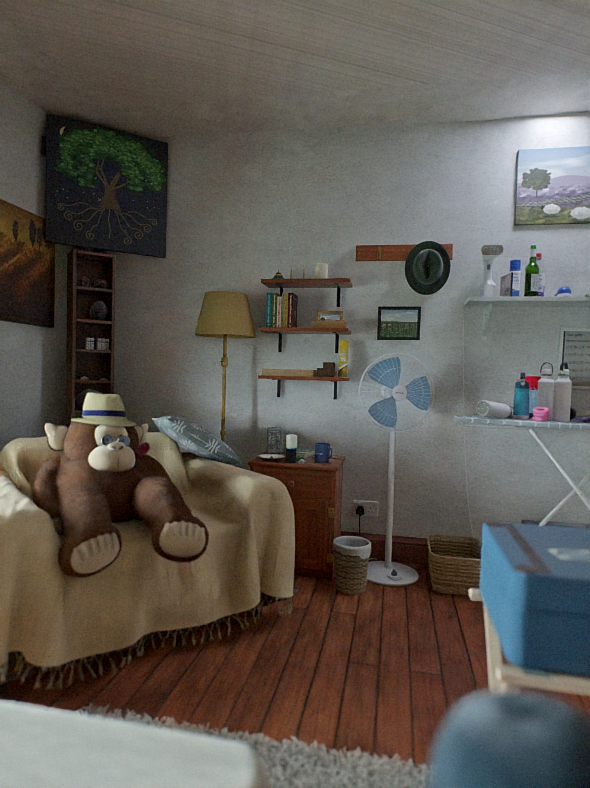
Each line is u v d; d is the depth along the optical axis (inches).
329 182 119.19
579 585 39.29
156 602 75.38
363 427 119.80
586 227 109.14
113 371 121.20
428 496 117.54
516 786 12.77
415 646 81.48
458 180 113.73
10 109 105.00
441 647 81.42
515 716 14.60
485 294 109.09
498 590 45.30
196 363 127.13
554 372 111.42
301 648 79.88
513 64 94.40
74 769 31.01
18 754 32.08
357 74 98.97
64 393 125.61
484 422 101.57
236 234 123.93
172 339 128.11
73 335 115.93
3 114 103.22
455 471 116.18
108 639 69.81
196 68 98.57
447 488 116.66
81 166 115.97
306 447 122.58
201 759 31.97
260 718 63.36
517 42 88.24
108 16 84.77
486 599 50.61
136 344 130.02
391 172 116.43
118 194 120.09
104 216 118.96
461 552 115.95
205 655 77.14
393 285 117.28
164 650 78.14
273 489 86.69
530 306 111.44
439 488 117.00
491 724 14.34
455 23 83.99
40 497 78.02
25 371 112.10
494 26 84.43
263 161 122.00
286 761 54.65
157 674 71.89
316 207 119.99
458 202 113.91
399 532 119.11
